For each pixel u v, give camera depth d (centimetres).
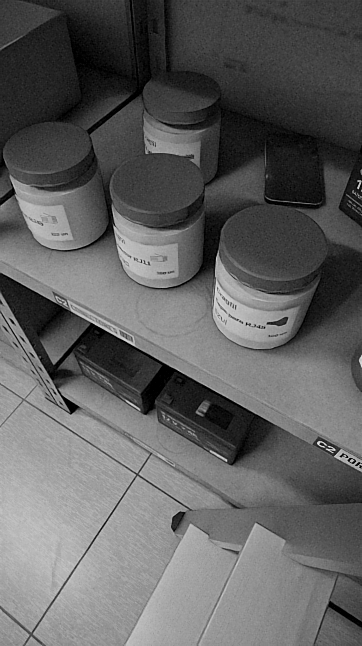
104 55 72.7
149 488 83.1
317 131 62.3
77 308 47.0
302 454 74.5
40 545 77.8
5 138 57.8
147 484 83.5
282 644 34.2
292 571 37.0
